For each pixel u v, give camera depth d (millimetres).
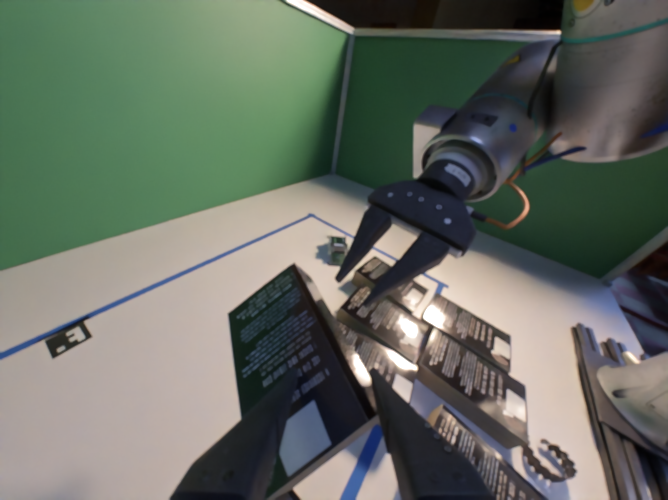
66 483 246
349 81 1014
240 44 620
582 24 159
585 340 487
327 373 169
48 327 382
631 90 163
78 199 507
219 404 329
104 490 246
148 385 335
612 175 643
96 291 454
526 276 711
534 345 494
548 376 436
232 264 574
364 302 208
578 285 710
